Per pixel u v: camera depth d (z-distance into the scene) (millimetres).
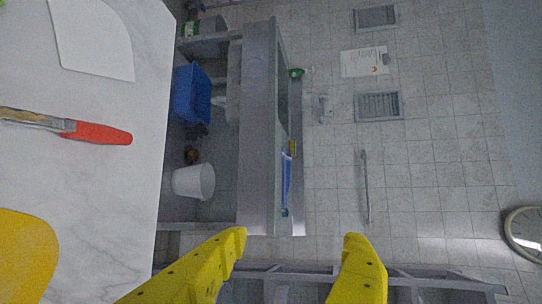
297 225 1915
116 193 386
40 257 286
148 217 449
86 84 348
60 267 306
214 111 2284
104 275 360
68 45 325
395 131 1950
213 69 2381
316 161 2012
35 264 282
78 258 326
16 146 272
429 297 1682
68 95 323
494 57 1934
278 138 1565
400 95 1983
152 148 466
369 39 2152
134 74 430
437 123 1906
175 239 2085
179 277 84
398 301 1614
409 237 1778
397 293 1631
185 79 1849
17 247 269
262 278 1471
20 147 274
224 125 2235
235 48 1723
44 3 309
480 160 1800
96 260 349
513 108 1835
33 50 292
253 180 1461
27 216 275
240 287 1916
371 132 1982
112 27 391
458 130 1869
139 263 424
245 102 1580
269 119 1512
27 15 293
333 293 74
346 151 1986
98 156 360
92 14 360
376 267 84
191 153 1924
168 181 1734
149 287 80
